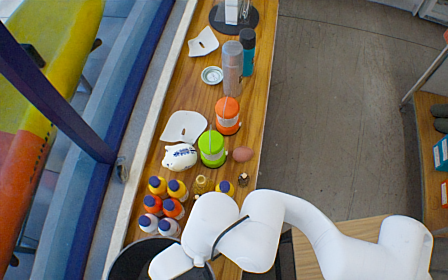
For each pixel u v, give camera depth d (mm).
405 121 2018
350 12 2521
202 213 427
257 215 450
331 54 2289
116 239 918
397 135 1968
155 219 907
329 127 2002
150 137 1082
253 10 1435
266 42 1357
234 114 1013
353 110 2061
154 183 912
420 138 1724
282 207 480
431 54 2321
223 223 424
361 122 2017
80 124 780
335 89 2140
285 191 1812
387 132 1980
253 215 452
